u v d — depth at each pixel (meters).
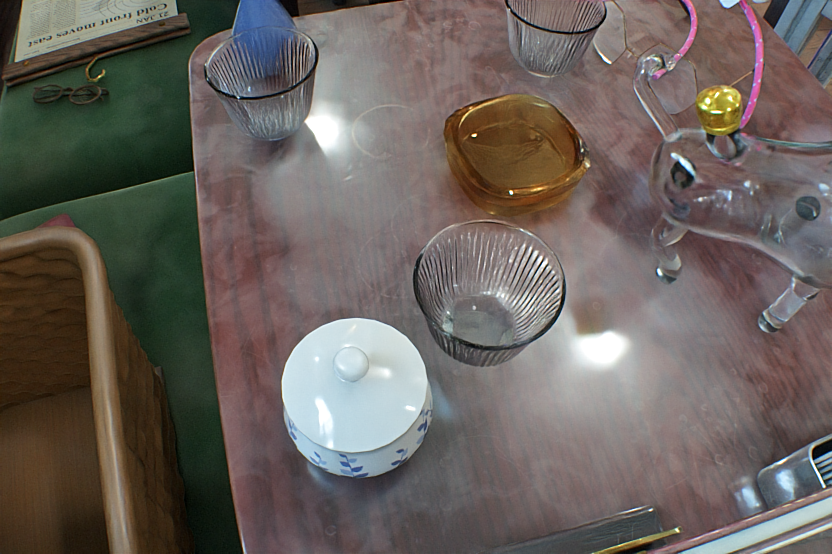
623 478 0.358
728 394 0.385
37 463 0.554
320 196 0.461
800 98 0.535
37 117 0.807
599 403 0.382
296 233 0.444
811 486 0.302
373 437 0.298
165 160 0.800
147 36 0.866
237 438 0.367
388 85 0.523
